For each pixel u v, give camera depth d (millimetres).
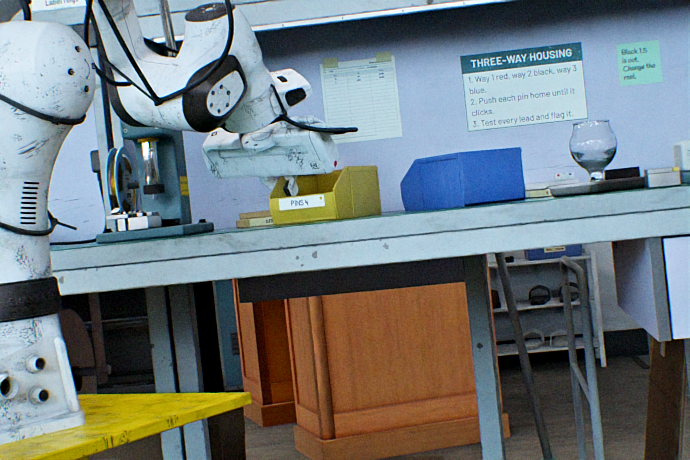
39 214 1209
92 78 1189
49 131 1176
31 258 1197
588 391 2579
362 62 2321
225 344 5387
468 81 2300
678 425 2495
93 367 2980
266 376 4746
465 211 1562
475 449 3918
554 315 5689
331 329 3913
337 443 3894
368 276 2700
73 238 2394
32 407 1172
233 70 1643
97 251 1617
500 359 5711
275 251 1592
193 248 1602
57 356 1196
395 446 3946
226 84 1637
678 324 1545
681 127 2261
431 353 4004
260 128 1751
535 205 1553
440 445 3988
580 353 5669
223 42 1647
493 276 5714
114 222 2118
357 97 2324
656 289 1545
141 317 5504
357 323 3936
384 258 1577
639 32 2264
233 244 1597
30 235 1197
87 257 1618
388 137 2320
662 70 2262
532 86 2288
